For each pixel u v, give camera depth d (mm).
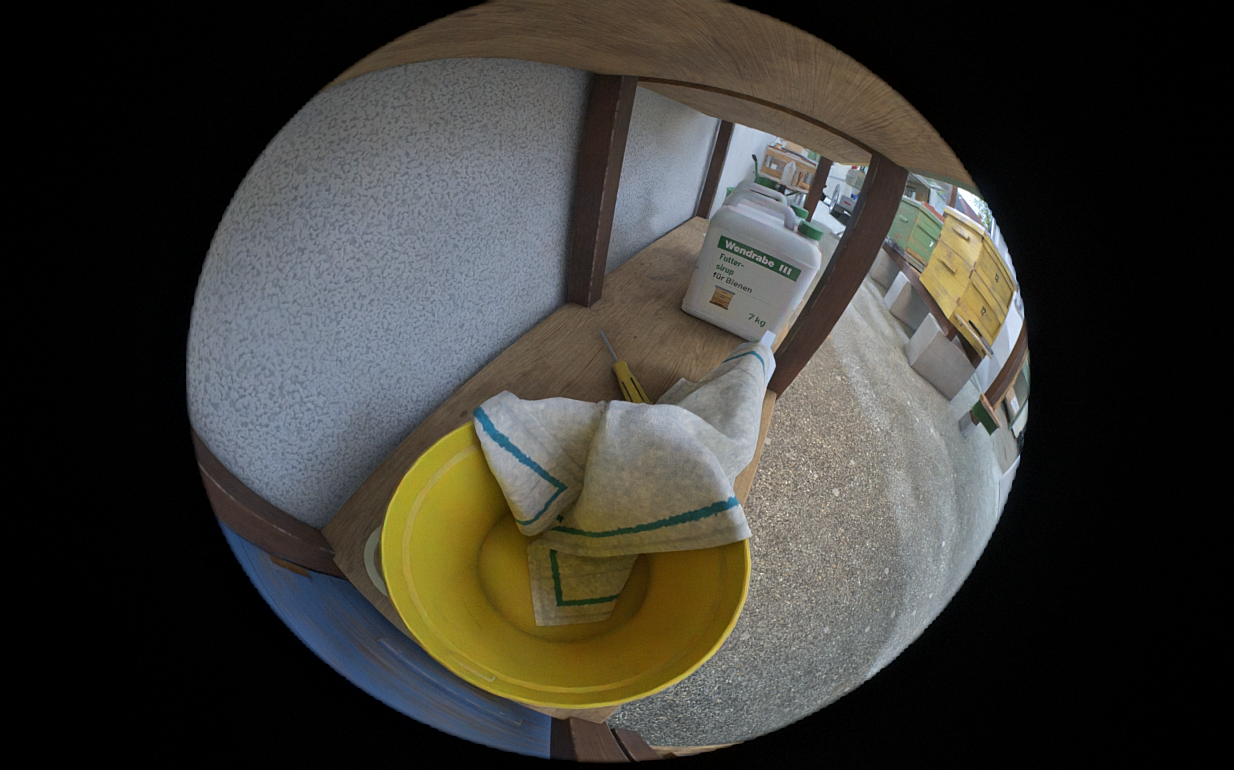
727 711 214
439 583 178
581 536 303
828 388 828
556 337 555
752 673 290
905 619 255
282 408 191
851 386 853
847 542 489
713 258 533
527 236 442
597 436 221
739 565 161
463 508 245
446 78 150
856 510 547
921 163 99
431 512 197
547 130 326
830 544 490
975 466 628
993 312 496
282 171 80
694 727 186
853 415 764
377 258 243
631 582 294
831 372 884
